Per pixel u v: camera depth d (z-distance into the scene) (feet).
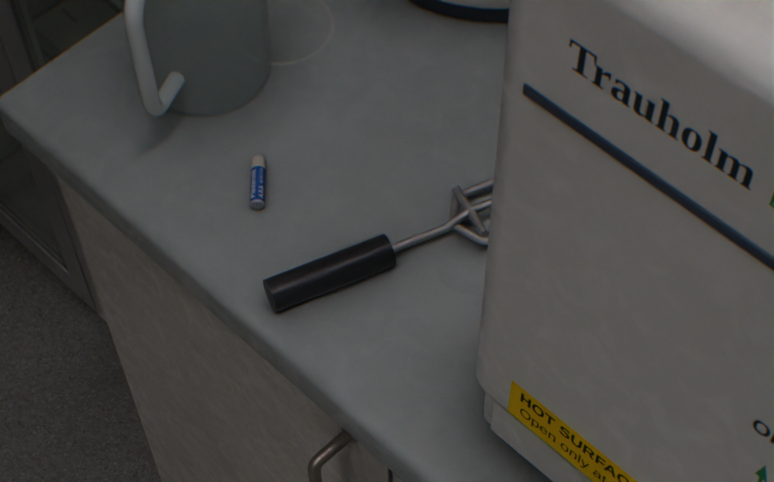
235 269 3.134
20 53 4.709
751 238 1.709
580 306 2.128
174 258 3.177
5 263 6.866
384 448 2.931
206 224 3.199
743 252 1.739
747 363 1.891
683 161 1.710
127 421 6.399
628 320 2.050
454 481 2.852
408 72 3.385
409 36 3.441
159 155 3.304
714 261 1.796
